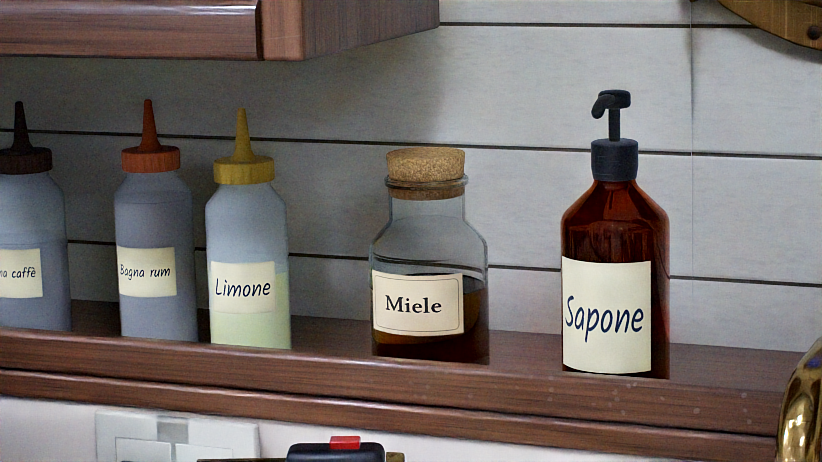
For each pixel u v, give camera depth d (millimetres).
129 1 1209
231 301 1388
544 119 1461
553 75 1450
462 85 1480
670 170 1432
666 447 1239
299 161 1548
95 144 1618
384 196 1527
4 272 1459
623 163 1275
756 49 1389
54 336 1408
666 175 1434
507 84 1466
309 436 1345
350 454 1257
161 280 1450
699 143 1420
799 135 1391
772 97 1392
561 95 1451
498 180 1487
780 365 1384
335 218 1548
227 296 1389
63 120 1625
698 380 1351
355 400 1323
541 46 1449
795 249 1410
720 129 1412
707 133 1416
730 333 1443
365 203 1534
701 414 1228
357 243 1545
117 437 1396
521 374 1272
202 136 1577
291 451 1262
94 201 1631
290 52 1174
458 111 1486
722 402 1221
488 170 1488
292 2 1167
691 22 1403
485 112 1478
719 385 1227
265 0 1173
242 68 1549
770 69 1388
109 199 1625
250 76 1548
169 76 1576
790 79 1384
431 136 1500
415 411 1303
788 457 940
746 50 1392
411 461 1318
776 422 1210
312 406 1333
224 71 1556
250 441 1354
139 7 1204
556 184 1469
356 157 1528
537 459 1282
